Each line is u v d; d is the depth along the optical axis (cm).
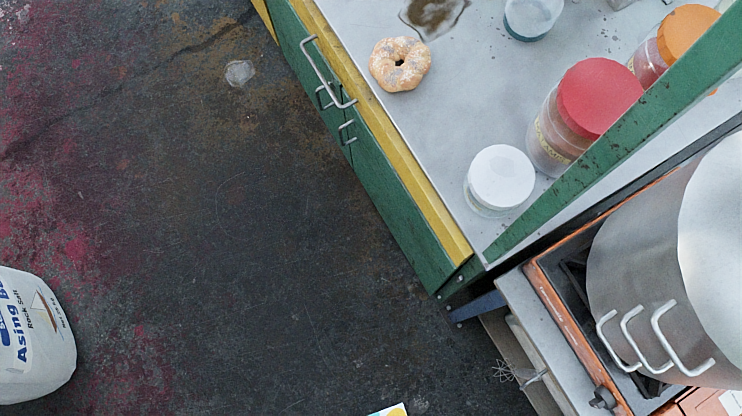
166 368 153.9
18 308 131.5
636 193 76.8
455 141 79.3
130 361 154.3
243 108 173.2
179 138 170.7
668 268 48.2
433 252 100.6
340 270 161.0
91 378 153.0
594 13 84.6
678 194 49.1
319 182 167.4
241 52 178.0
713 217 44.8
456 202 77.1
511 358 131.9
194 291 159.3
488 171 70.2
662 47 65.7
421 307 158.5
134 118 172.3
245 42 178.9
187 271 160.7
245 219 164.5
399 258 161.9
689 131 79.9
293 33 116.3
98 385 152.6
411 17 84.1
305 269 161.0
